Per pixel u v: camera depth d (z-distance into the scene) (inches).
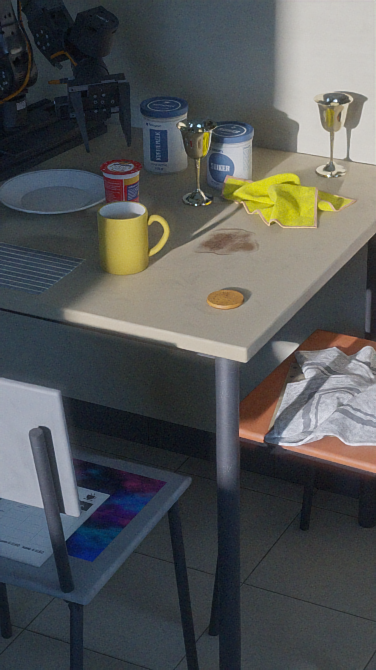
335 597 118.80
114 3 121.19
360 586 119.94
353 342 116.38
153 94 122.99
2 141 116.07
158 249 101.20
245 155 111.59
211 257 102.70
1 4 114.34
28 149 115.31
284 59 116.54
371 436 104.31
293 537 125.74
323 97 113.72
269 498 130.69
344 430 103.80
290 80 117.04
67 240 105.51
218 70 119.46
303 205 108.47
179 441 136.45
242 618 116.79
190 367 132.52
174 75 121.41
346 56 114.17
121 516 97.01
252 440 106.40
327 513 128.61
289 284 98.95
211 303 96.26
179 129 107.90
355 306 122.62
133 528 95.88
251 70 118.18
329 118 112.45
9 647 114.39
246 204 109.24
